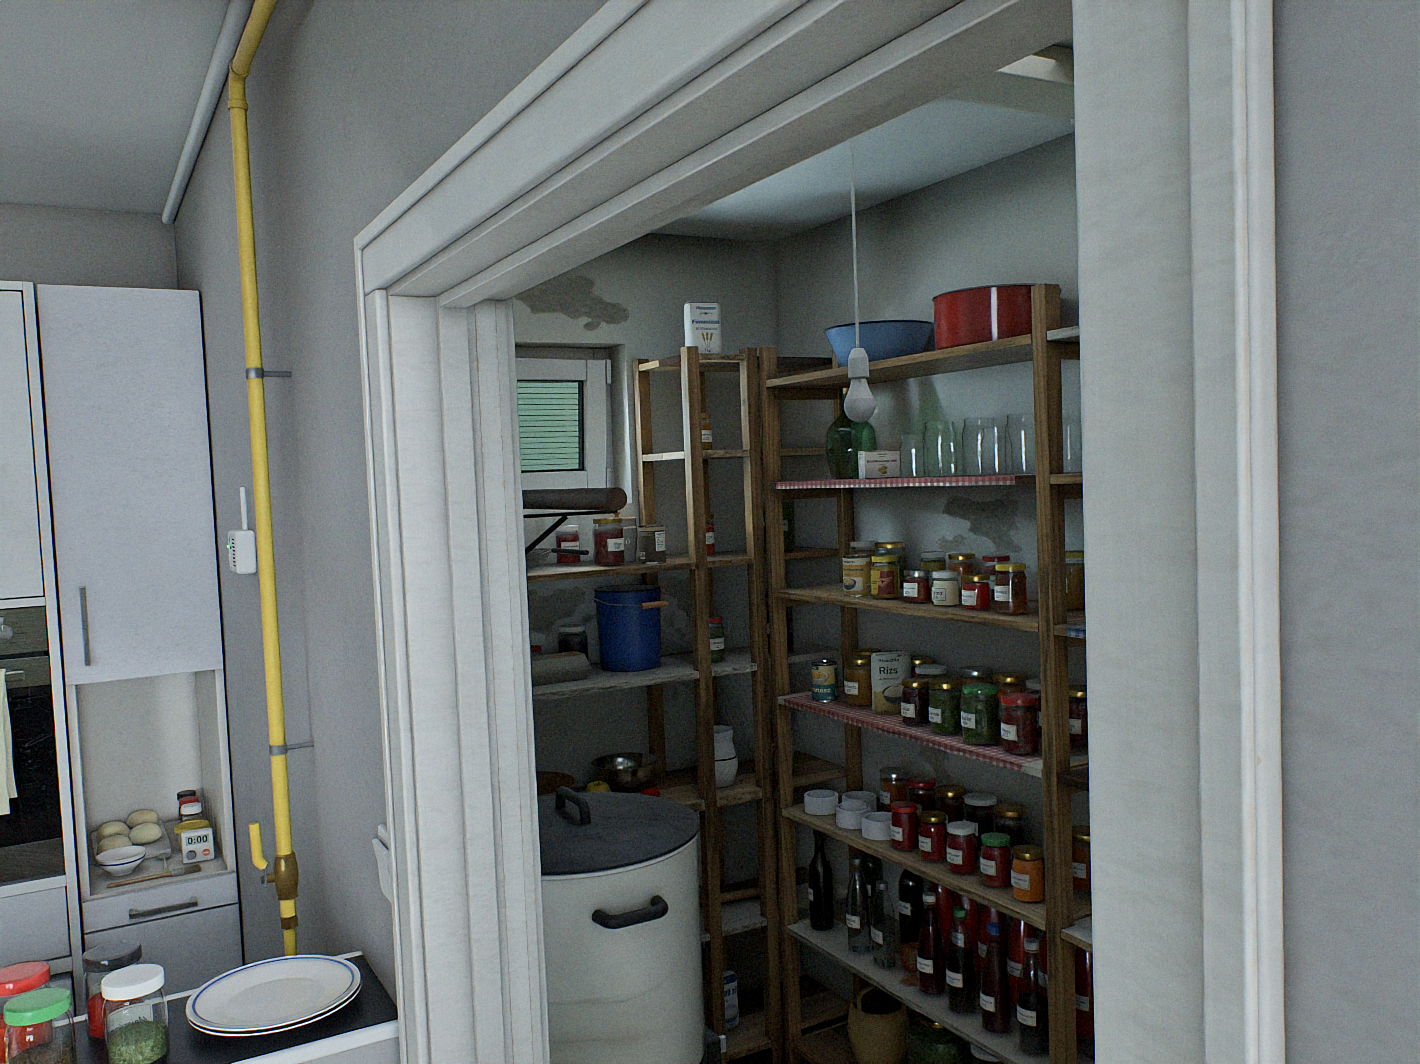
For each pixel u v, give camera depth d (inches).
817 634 146.71
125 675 100.62
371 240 44.56
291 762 74.42
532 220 33.08
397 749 46.46
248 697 91.91
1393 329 11.23
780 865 135.02
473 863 46.74
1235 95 11.81
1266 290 12.10
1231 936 12.47
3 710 94.47
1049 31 20.18
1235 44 11.78
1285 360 12.25
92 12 70.87
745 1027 139.57
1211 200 12.11
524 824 48.28
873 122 25.05
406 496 45.41
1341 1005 12.15
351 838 58.57
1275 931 12.51
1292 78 11.98
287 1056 47.54
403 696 45.91
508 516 47.52
